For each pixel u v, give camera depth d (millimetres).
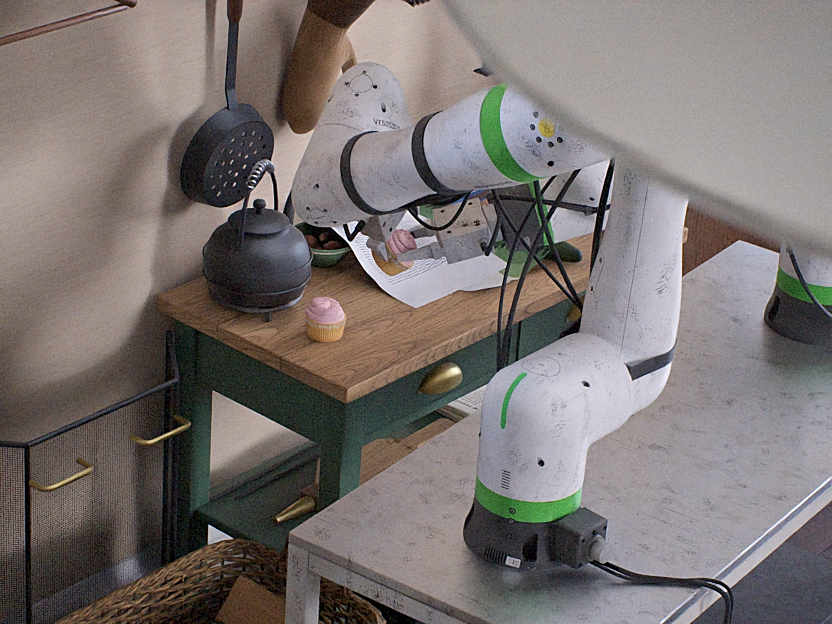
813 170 441
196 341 3706
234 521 3824
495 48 517
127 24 3465
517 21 506
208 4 3579
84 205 3529
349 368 3527
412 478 3213
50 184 3461
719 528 3152
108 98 3489
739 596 3765
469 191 2992
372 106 3128
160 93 3568
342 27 3697
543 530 3018
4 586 3498
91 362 3661
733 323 3688
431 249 3406
